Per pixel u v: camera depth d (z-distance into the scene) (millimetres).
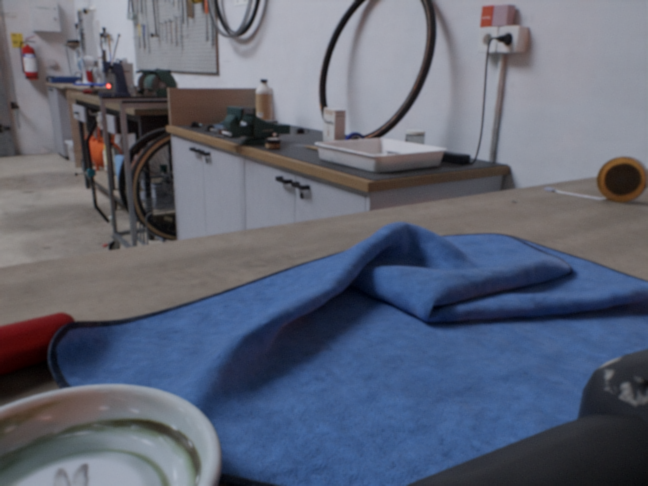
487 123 1989
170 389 244
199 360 266
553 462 92
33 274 386
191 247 451
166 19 4353
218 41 3701
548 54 1752
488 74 1952
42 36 6865
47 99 7086
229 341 256
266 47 3193
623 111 1589
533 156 1855
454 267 394
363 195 1667
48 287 364
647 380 100
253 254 437
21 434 198
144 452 197
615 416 104
